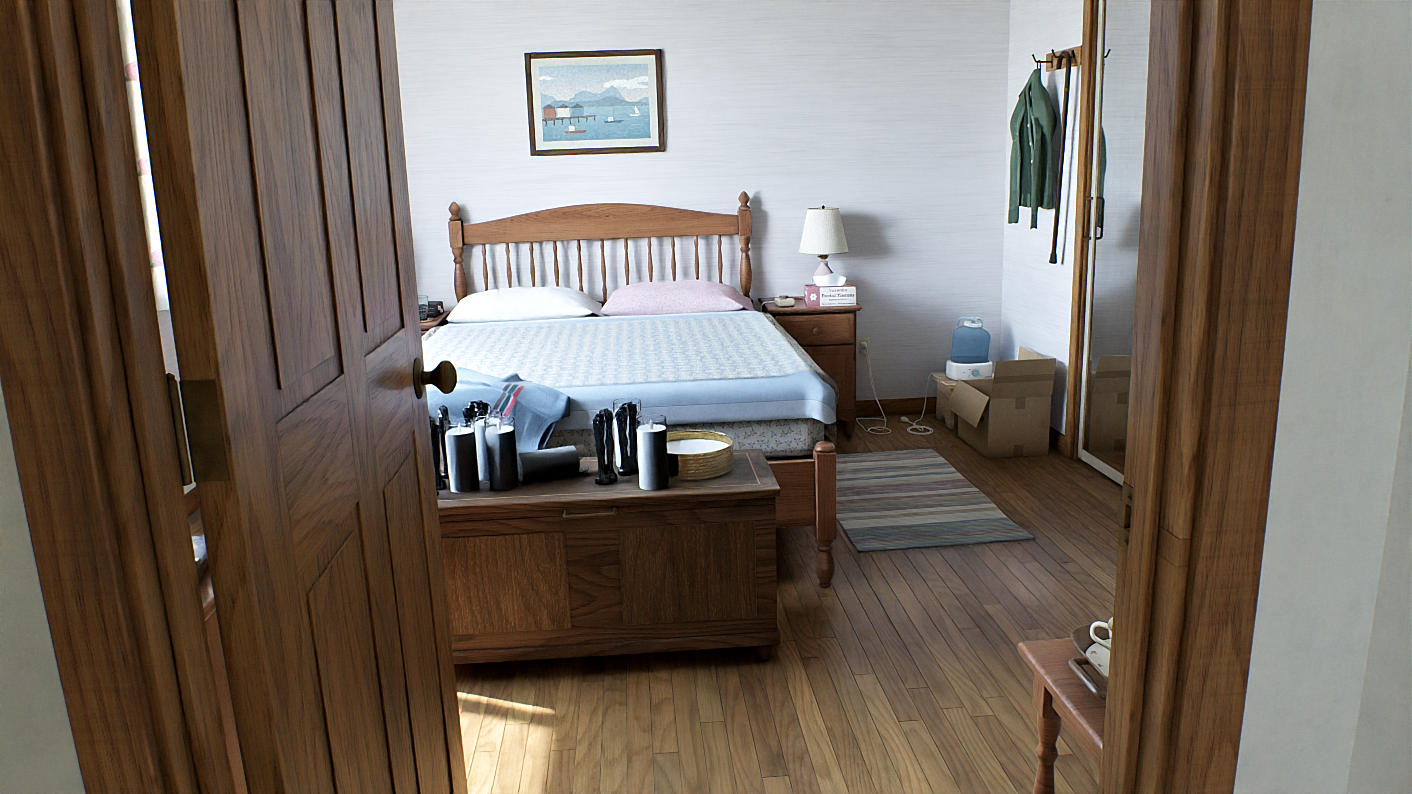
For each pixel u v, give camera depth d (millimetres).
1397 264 773
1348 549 827
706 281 4555
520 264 4758
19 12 642
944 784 2075
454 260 4661
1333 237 764
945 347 5013
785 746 2235
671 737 2285
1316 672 852
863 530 3507
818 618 2859
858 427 4860
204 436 839
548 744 2270
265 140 959
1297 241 762
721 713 2380
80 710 756
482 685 2539
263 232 946
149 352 765
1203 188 751
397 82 1539
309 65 1112
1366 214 762
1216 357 764
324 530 1088
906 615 2858
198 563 1197
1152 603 859
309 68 1113
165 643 789
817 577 3067
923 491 3892
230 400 848
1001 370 4178
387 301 1426
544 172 4671
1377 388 796
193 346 823
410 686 1446
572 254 4767
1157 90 788
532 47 4542
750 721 2341
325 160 1151
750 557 2534
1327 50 731
